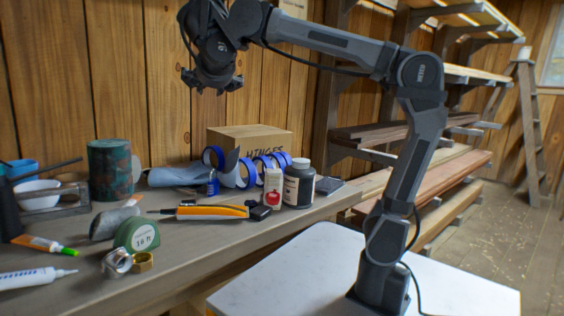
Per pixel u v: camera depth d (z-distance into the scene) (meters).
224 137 1.021
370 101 2.076
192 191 0.828
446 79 1.857
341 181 0.985
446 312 0.537
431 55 0.417
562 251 2.308
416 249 1.977
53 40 0.817
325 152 1.643
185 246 0.602
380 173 2.020
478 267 2.037
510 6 3.631
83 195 0.694
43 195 0.651
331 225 0.831
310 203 0.814
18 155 0.821
